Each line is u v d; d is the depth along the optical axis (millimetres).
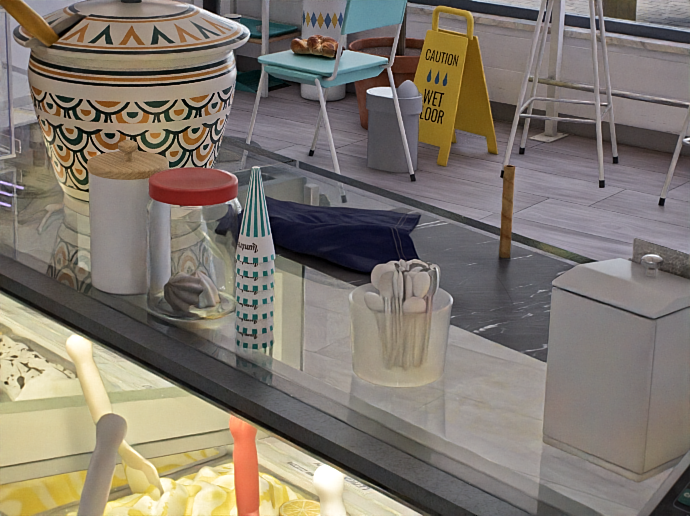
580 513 1344
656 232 5998
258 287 1610
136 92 1915
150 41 1910
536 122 7420
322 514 1688
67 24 1964
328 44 6392
